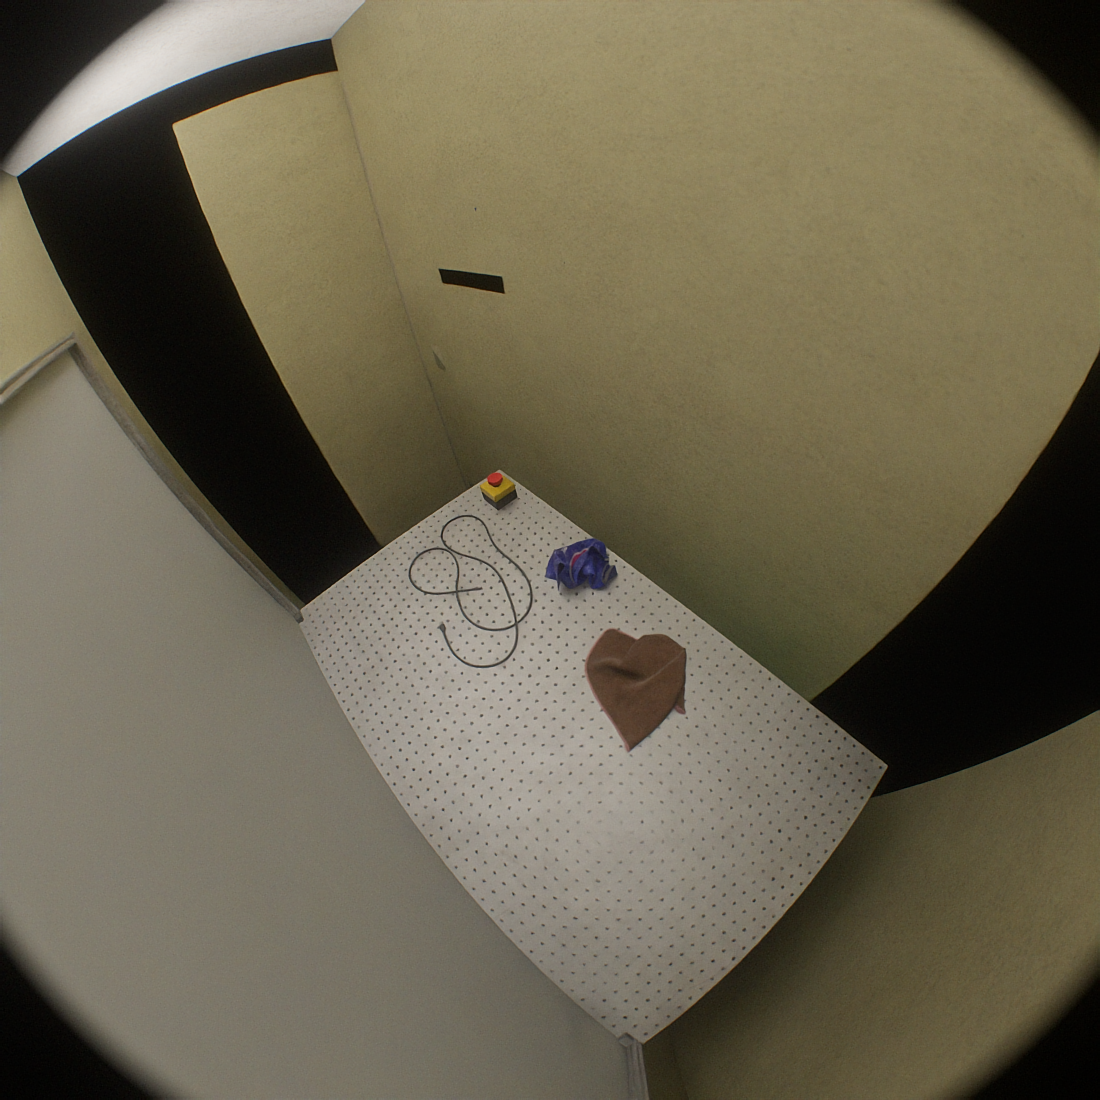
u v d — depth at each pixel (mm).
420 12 396
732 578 1057
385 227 1140
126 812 157
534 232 768
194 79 387
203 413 1112
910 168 253
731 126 365
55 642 174
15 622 137
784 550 855
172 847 175
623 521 1293
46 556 198
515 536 1070
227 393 1144
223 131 583
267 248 950
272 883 243
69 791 120
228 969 130
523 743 762
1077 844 226
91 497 311
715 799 656
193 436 1124
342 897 312
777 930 891
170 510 551
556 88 459
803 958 659
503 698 819
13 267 257
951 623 588
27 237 294
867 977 425
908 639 695
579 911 562
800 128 308
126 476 428
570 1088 222
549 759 737
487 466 1838
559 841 643
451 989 298
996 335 305
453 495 2234
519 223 775
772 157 367
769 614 1023
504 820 673
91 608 240
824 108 266
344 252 1143
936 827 640
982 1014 150
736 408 729
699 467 906
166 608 387
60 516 237
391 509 1990
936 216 272
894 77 174
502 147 633
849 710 969
